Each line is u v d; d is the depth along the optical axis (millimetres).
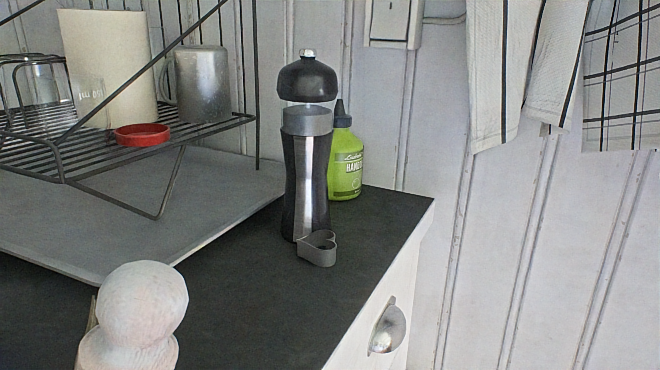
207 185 619
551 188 536
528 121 524
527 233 569
